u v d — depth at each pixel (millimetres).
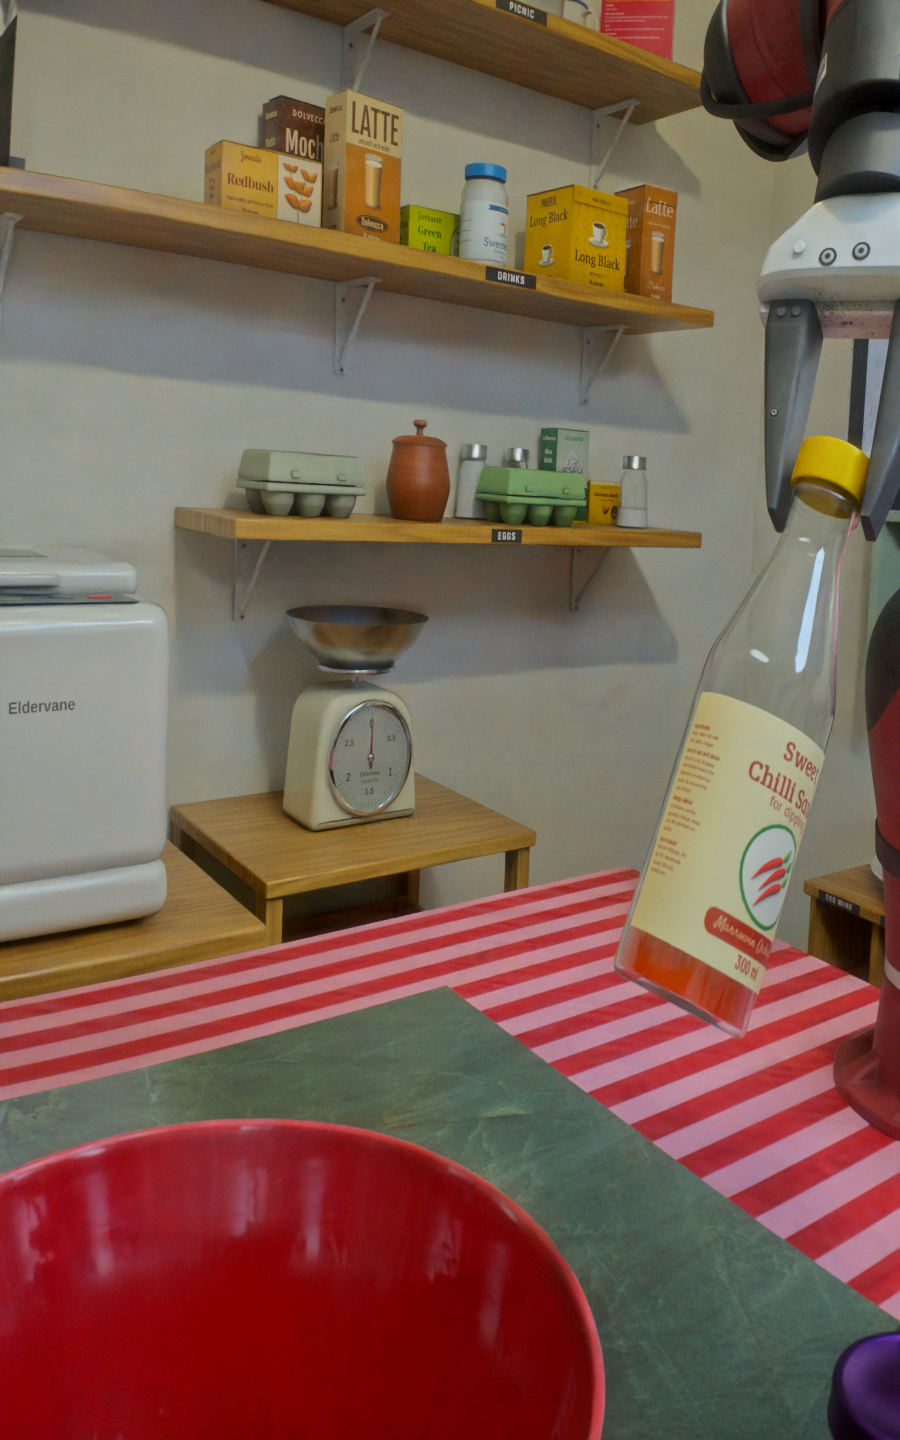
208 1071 904
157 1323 501
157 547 1530
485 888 1934
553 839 2023
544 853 2012
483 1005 1051
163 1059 919
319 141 1553
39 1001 996
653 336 2071
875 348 944
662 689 2166
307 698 1535
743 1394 609
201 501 1562
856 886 1796
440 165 1757
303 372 1641
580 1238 736
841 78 521
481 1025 1010
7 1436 439
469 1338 483
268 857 1388
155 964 1131
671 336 2100
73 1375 472
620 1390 609
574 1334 423
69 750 1104
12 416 1400
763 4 630
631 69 1728
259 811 1565
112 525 1490
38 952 1096
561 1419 416
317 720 1491
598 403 2002
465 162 1785
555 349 1930
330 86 1630
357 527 1472
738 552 2269
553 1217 755
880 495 468
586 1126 865
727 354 2199
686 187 2091
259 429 1606
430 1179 509
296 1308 517
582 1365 408
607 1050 984
